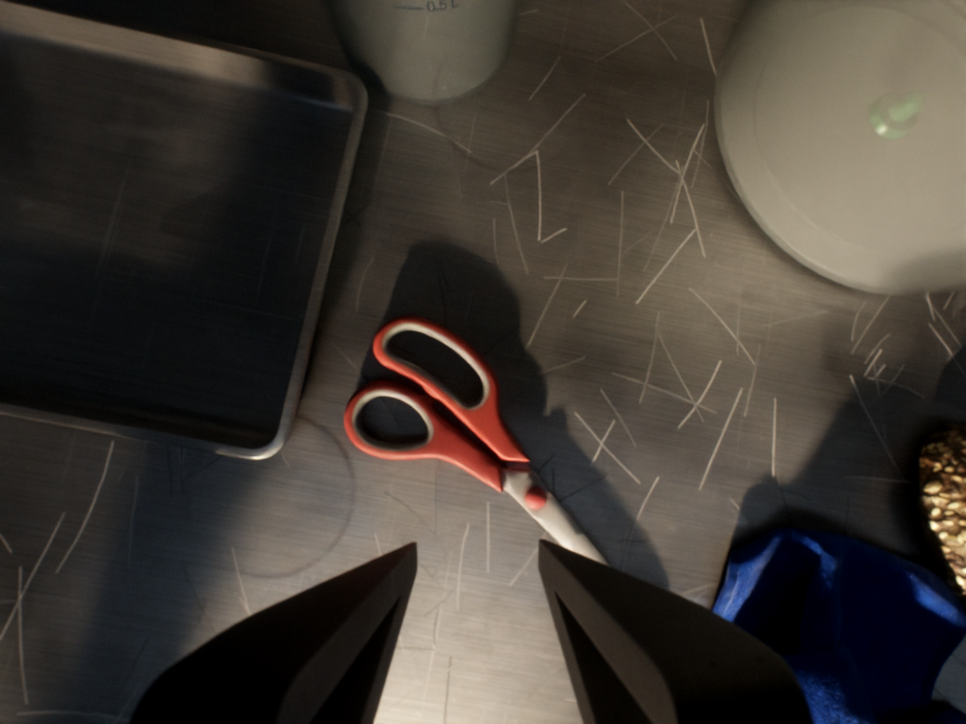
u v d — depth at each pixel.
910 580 0.212
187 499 0.213
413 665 0.213
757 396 0.235
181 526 0.212
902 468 0.237
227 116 0.226
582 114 0.242
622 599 0.084
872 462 0.236
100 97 0.223
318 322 0.223
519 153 0.237
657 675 0.061
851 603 0.223
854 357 0.240
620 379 0.231
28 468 0.209
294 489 0.216
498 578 0.219
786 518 0.231
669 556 0.225
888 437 0.238
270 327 0.219
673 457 0.229
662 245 0.238
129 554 0.209
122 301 0.215
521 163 0.237
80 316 0.214
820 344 0.239
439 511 0.220
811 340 0.239
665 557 0.225
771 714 0.057
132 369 0.213
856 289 0.243
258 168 0.225
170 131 0.224
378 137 0.233
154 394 0.213
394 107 0.235
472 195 0.234
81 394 0.211
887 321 0.243
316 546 0.215
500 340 0.229
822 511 0.232
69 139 0.220
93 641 0.205
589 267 0.235
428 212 0.232
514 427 0.225
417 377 0.213
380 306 0.226
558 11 0.246
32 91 0.221
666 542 0.226
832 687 0.188
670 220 0.240
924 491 0.225
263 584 0.212
